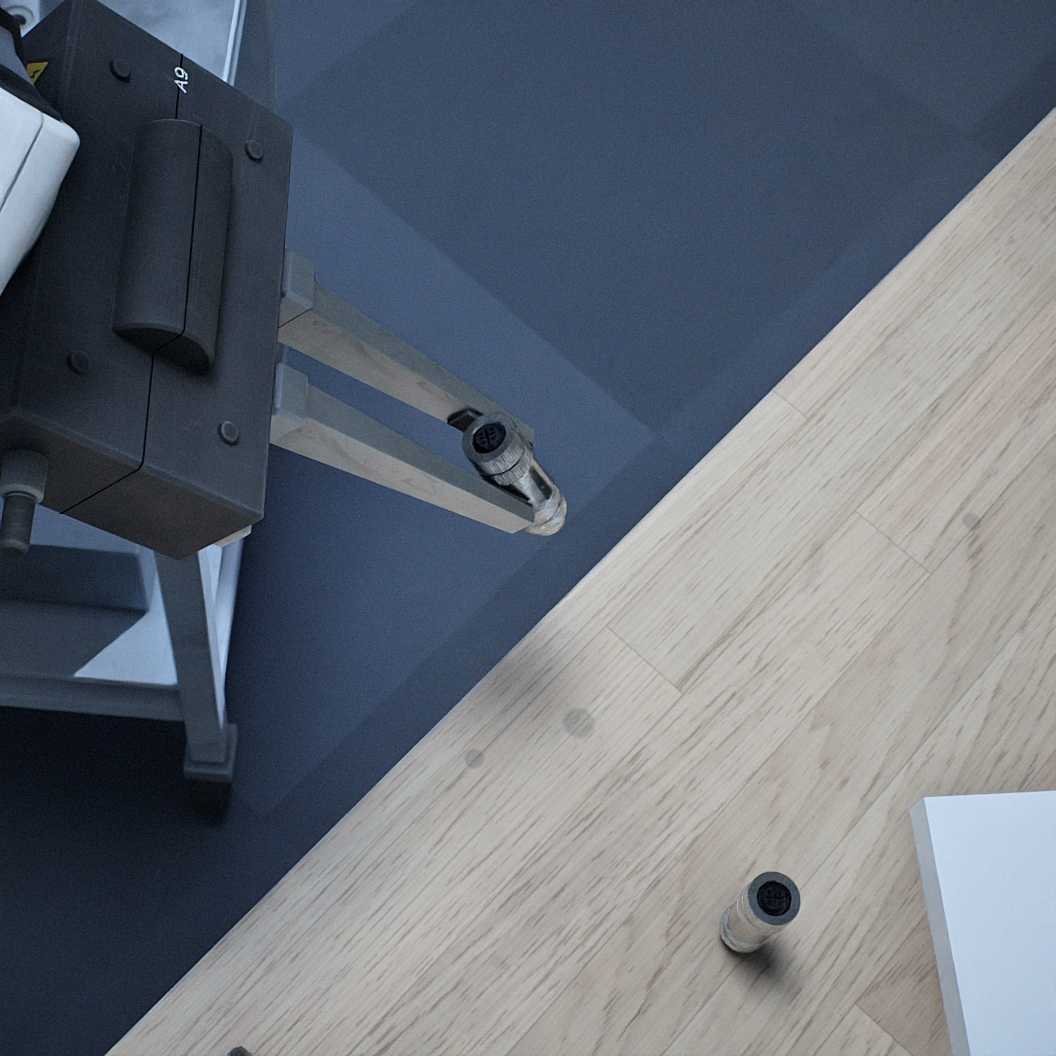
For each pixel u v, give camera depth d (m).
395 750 1.447
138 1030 0.623
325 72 1.736
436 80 1.749
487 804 0.674
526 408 1.601
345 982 0.639
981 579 0.742
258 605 1.487
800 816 0.687
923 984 0.664
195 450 0.463
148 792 1.407
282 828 1.408
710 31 1.820
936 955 0.668
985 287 0.807
